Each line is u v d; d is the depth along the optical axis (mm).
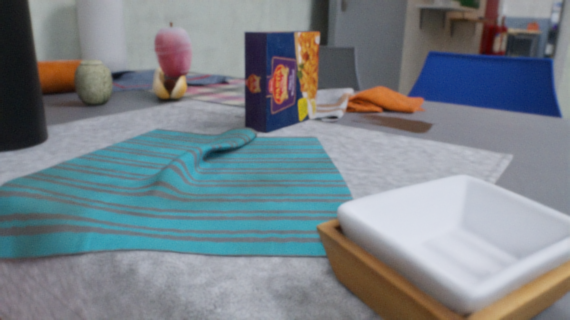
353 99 763
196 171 416
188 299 233
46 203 338
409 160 475
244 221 320
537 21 9118
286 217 328
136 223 311
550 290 196
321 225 235
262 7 1737
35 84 490
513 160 496
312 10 2028
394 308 199
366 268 206
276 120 588
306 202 356
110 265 271
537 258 189
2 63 450
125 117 656
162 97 799
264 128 574
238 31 1653
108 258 273
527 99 1171
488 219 262
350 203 231
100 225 304
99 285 277
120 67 1095
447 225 267
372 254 211
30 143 491
